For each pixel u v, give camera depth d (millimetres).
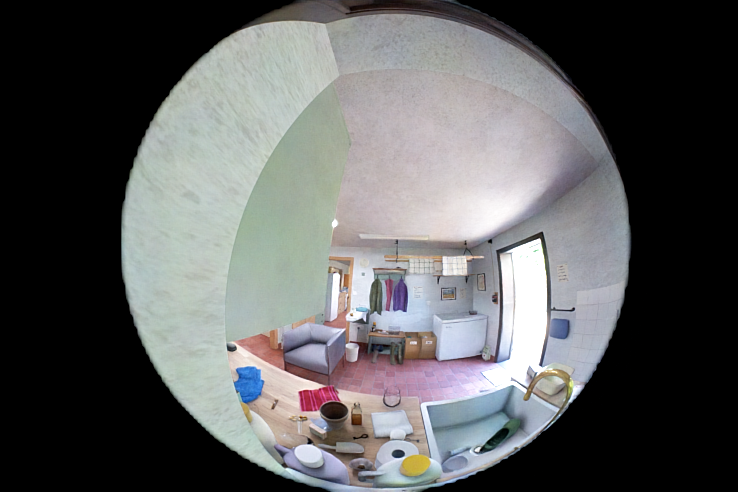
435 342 2143
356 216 1740
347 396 455
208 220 56
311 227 311
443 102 436
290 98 103
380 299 2834
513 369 1043
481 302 2325
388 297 2827
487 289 2197
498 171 766
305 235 288
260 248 168
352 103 488
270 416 202
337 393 467
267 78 60
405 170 942
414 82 369
